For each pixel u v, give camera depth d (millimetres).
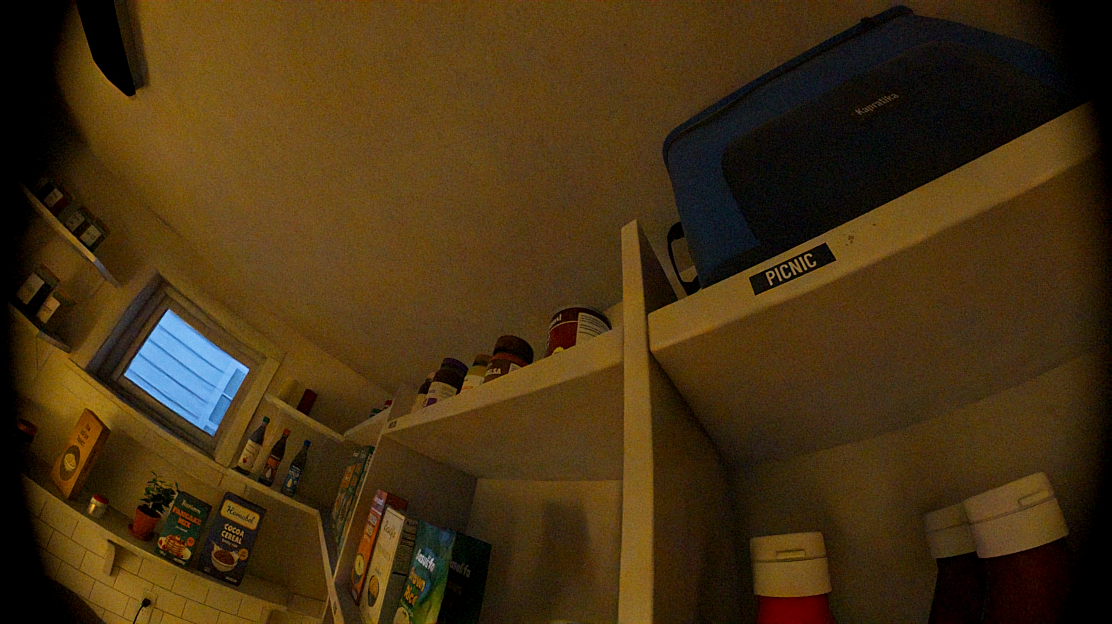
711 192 216
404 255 663
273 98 371
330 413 1242
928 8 152
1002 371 107
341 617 296
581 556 426
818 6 215
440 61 346
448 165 474
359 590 364
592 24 299
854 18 205
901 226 81
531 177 475
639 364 163
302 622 816
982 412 138
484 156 455
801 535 93
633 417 148
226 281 922
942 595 66
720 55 293
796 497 262
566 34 312
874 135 118
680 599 117
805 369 152
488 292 722
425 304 806
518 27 311
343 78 359
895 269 87
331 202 559
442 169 481
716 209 204
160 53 246
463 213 550
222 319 877
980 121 68
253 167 487
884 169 111
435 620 240
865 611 160
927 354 118
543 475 514
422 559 304
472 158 460
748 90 253
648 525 114
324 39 310
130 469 442
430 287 743
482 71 355
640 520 118
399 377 1312
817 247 110
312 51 321
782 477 284
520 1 287
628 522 121
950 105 83
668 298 256
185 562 470
